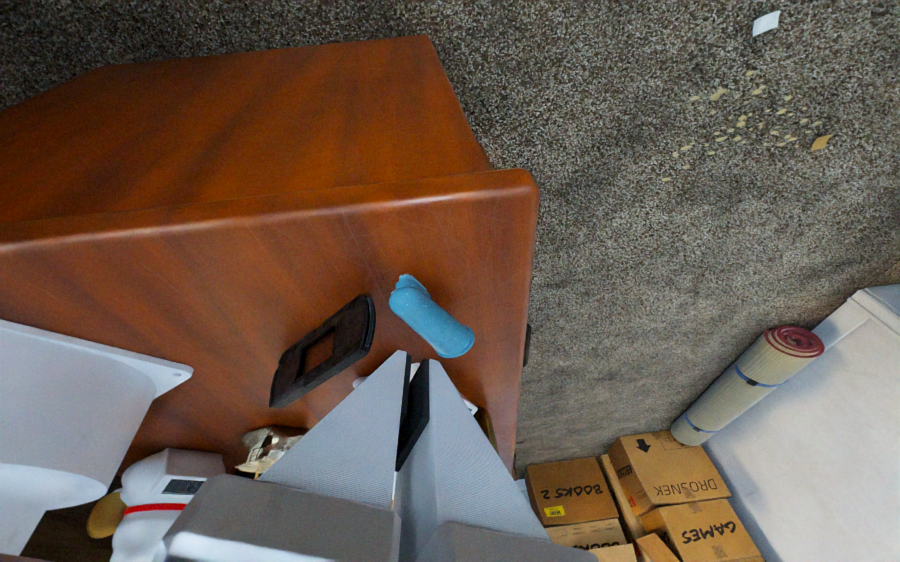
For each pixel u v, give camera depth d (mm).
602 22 570
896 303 1200
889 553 1333
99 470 212
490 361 305
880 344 1243
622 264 1025
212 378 277
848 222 997
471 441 84
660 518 2014
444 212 181
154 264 186
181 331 230
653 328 1319
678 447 2239
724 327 1366
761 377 1467
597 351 1404
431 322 202
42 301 197
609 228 907
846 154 813
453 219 185
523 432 2060
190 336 235
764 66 646
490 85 618
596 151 740
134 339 231
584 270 1020
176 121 305
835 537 1531
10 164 260
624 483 2333
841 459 1447
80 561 462
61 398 205
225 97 347
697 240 979
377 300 228
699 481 2098
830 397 1446
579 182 791
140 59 537
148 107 340
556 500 2455
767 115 718
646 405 1946
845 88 693
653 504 2048
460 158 221
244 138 268
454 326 216
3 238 174
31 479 194
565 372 1518
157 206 202
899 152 832
